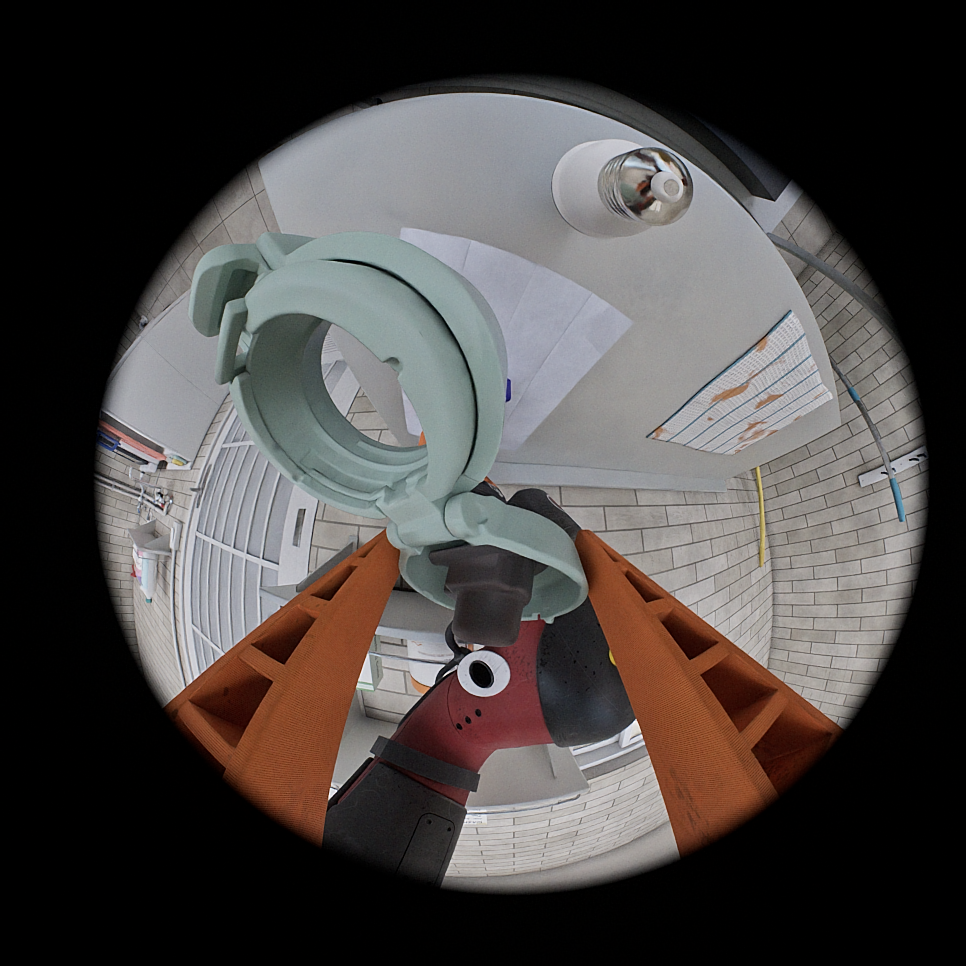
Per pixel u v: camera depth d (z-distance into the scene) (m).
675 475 0.515
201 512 0.243
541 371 0.205
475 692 0.085
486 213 0.060
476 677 0.140
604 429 0.314
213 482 0.294
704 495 0.533
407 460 0.053
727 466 0.435
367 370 0.182
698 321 0.111
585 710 0.056
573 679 0.067
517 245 0.083
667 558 0.435
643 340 0.150
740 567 0.460
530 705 0.069
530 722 0.064
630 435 0.326
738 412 0.213
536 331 0.157
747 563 0.471
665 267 0.078
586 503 0.456
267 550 0.317
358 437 0.052
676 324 0.123
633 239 0.066
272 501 0.342
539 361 0.192
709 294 0.083
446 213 0.057
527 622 0.095
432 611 0.242
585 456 0.415
